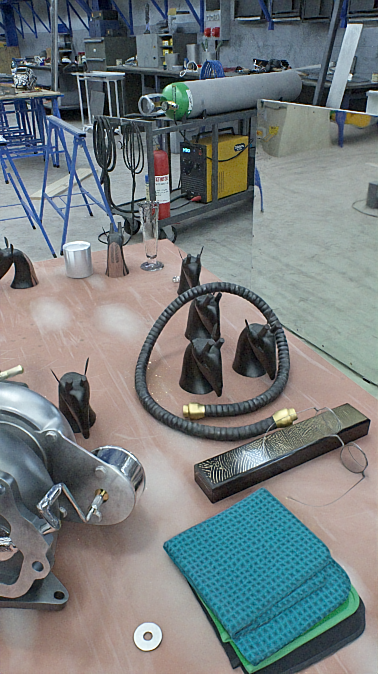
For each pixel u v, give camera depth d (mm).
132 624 475
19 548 426
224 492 597
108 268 1161
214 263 3449
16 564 445
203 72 5191
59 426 525
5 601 465
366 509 583
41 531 420
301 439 648
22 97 5327
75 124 9158
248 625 455
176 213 3709
